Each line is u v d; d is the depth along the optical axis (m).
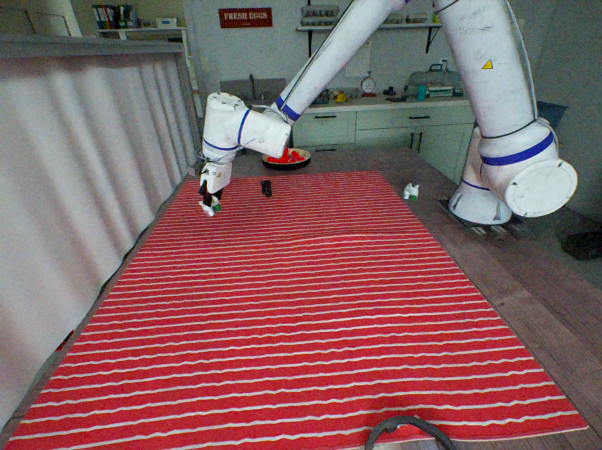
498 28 0.618
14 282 0.575
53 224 0.671
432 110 2.381
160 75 1.337
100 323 0.723
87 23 4.616
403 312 0.724
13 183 0.577
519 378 0.576
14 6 1.796
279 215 1.163
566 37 2.567
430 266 0.873
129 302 0.781
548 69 2.756
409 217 1.123
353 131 2.392
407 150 1.836
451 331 0.674
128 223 0.991
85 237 0.783
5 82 0.583
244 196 1.325
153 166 1.223
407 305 0.742
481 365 0.601
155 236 1.058
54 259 0.663
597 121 2.378
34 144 0.642
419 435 0.494
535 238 2.276
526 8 2.620
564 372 0.585
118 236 0.940
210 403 0.552
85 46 0.767
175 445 0.494
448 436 0.494
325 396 0.556
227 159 0.880
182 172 1.553
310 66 0.788
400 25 2.366
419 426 0.501
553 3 2.625
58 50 0.659
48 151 0.675
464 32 0.635
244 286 0.821
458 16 0.623
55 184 0.693
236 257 0.938
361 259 0.911
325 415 0.527
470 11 0.609
